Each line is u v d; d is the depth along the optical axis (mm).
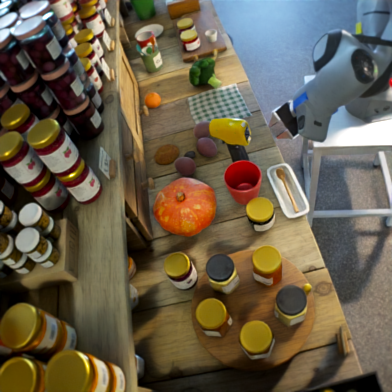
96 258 697
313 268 873
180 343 846
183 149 1207
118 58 1129
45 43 672
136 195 979
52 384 442
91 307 638
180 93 1382
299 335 752
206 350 822
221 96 1315
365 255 1463
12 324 508
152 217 1079
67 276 655
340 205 1627
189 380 790
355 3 2548
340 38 658
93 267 686
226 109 1268
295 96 741
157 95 1340
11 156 627
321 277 855
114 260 685
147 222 1013
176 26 1647
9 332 501
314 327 792
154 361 834
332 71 635
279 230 956
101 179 815
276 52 2387
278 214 984
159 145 1245
